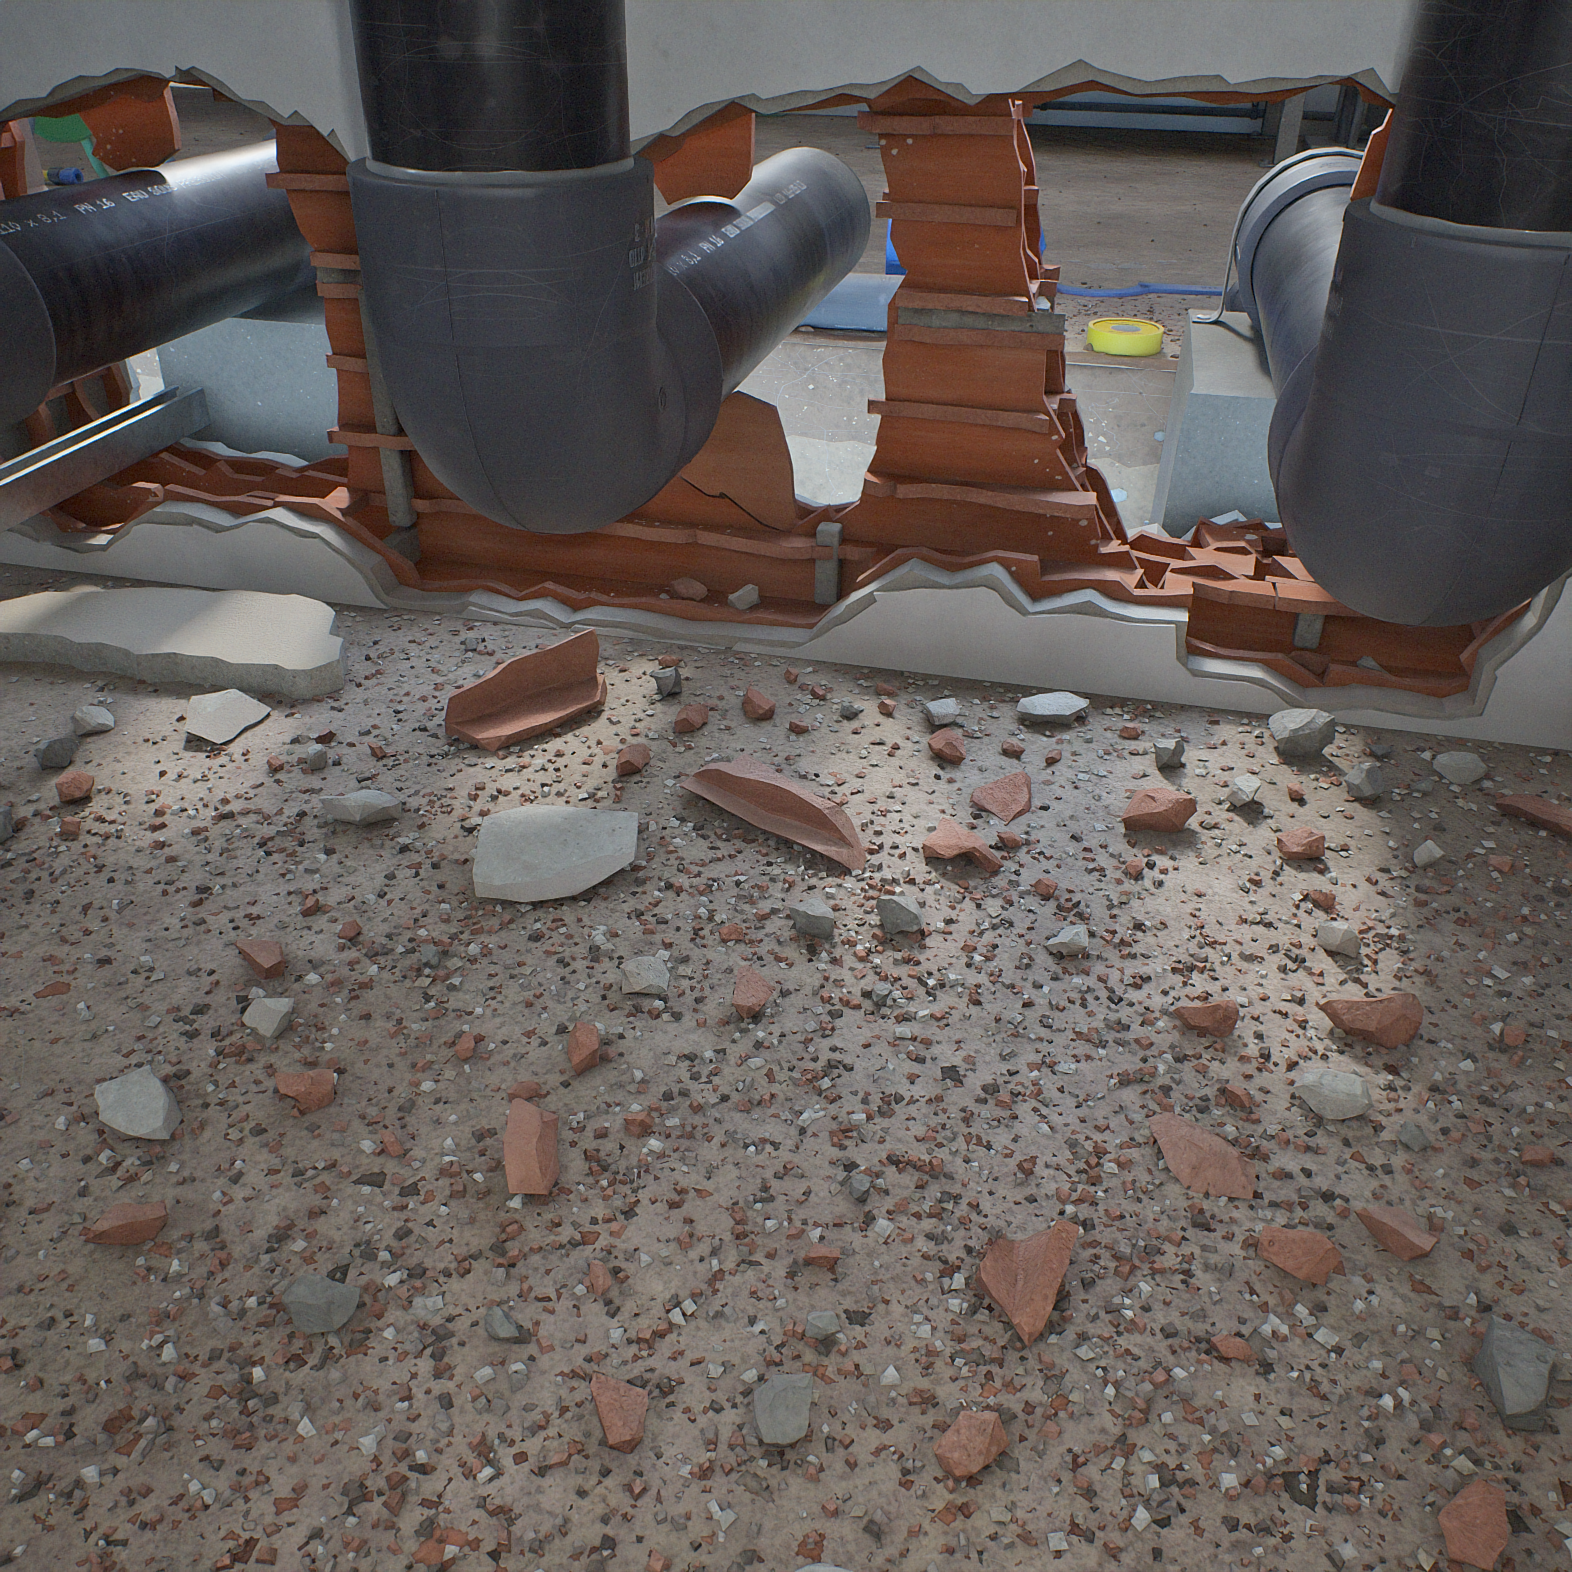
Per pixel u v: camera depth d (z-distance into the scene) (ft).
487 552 3.327
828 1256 1.628
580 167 1.857
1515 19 1.498
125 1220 1.627
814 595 3.135
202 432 3.866
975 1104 1.871
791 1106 1.862
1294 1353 1.549
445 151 1.803
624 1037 1.971
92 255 2.862
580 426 2.014
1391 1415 1.486
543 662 2.765
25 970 2.079
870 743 2.697
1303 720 2.657
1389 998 1.957
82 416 3.580
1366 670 2.835
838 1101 1.872
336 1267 1.629
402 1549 1.348
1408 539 1.795
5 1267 1.622
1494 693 2.693
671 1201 1.709
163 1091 1.812
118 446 3.480
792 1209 1.713
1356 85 2.311
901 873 2.324
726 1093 1.881
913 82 2.463
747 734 2.720
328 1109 1.845
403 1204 1.704
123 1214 1.636
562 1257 1.646
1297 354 2.408
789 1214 1.706
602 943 2.153
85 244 2.856
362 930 2.173
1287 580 2.932
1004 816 2.471
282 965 2.062
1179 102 11.171
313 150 2.931
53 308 2.751
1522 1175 1.770
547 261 1.858
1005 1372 1.523
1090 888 2.298
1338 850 2.405
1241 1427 1.471
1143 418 5.126
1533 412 1.633
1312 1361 1.541
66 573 3.336
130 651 2.842
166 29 2.639
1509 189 1.562
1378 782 2.543
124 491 3.481
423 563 3.345
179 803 2.477
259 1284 1.607
